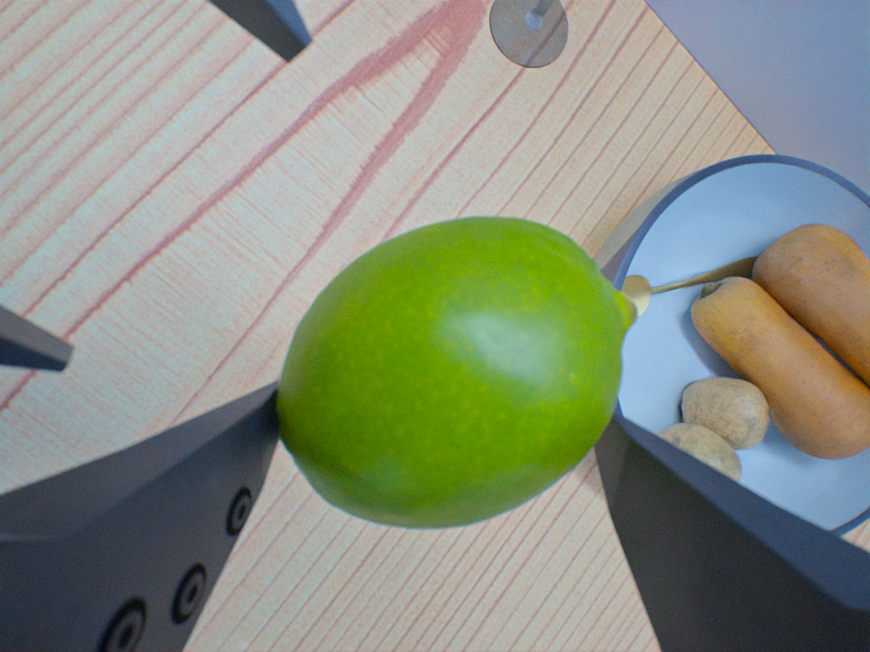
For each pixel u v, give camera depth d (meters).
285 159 0.320
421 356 0.075
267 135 0.318
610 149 0.369
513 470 0.078
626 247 0.283
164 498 0.069
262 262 0.315
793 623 0.059
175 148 0.306
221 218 0.311
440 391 0.074
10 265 0.286
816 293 0.320
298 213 0.321
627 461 0.094
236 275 0.311
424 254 0.083
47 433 0.287
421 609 0.328
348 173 0.328
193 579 0.078
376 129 0.333
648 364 0.362
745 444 0.329
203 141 0.310
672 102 0.382
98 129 0.298
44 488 0.063
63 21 0.296
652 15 0.381
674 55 0.384
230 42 0.315
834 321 0.318
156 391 0.300
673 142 0.381
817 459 0.355
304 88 0.324
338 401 0.080
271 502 0.311
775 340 0.325
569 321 0.077
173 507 0.071
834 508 0.322
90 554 0.057
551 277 0.079
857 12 0.299
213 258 0.309
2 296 0.285
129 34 0.303
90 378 0.292
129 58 0.303
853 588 0.057
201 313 0.306
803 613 0.058
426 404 0.075
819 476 0.347
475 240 0.083
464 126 0.346
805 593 0.058
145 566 0.067
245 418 0.089
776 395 0.331
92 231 0.295
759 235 0.370
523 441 0.076
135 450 0.074
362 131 0.331
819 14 0.312
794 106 0.363
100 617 0.060
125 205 0.300
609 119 0.370
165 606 0.073
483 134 0.349
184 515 0.074
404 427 0.076
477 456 0.076
